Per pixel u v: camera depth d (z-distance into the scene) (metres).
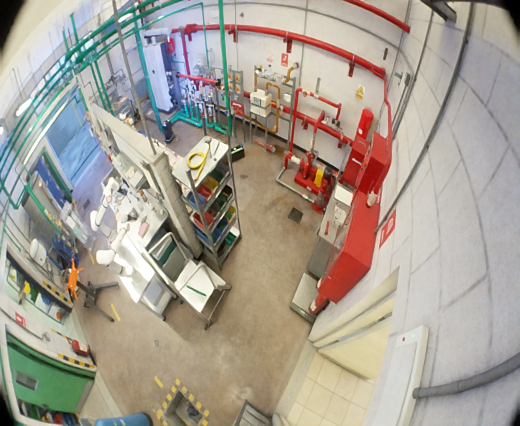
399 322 0.554
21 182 1.411
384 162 1.530
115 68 3.836
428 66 0.750
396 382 0.358
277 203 3.564
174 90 4.790
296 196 3.653
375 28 1.853
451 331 0.260
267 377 2.227
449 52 0.429
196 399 2.024
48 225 1.993
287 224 3.357
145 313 2.521
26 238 1.262
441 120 0.558
